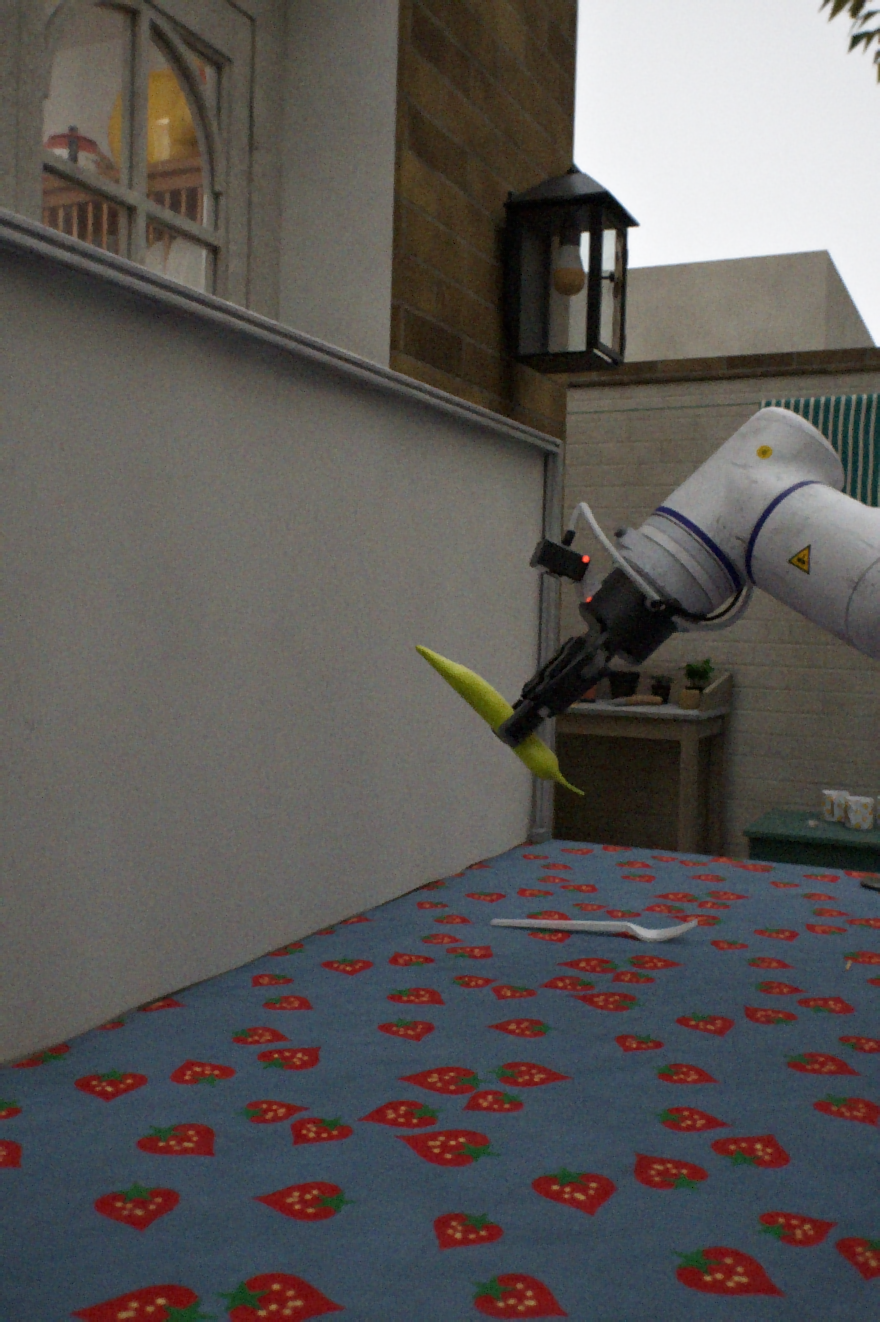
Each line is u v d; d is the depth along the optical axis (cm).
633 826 433.4
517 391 227.8
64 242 89.5
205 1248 65.5
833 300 618.8
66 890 95.7
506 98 217.9
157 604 104.9
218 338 111.3
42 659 92.5
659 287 629.2
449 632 158.0
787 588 99.8
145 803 104.8
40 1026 94.1
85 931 98.0
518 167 224.1
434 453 152.6
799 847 351.9
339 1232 67.6
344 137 187.1
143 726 104.1
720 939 132.4
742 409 415.2
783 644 411.0
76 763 96.4
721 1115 85.1
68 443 94.4
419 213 189.1
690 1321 59.9
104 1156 76.1
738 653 417.2
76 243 90.6
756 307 609.2
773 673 412.5
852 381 400.4
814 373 405.3
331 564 130.8
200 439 109.3
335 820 133.9
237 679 115.8
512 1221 69.4
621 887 156.9
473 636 166.1
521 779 184.8
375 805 141.6
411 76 185.0
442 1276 63.4
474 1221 69.2
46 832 93.6
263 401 118.5
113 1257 64.4
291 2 190.5
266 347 116.8
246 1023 101.4
